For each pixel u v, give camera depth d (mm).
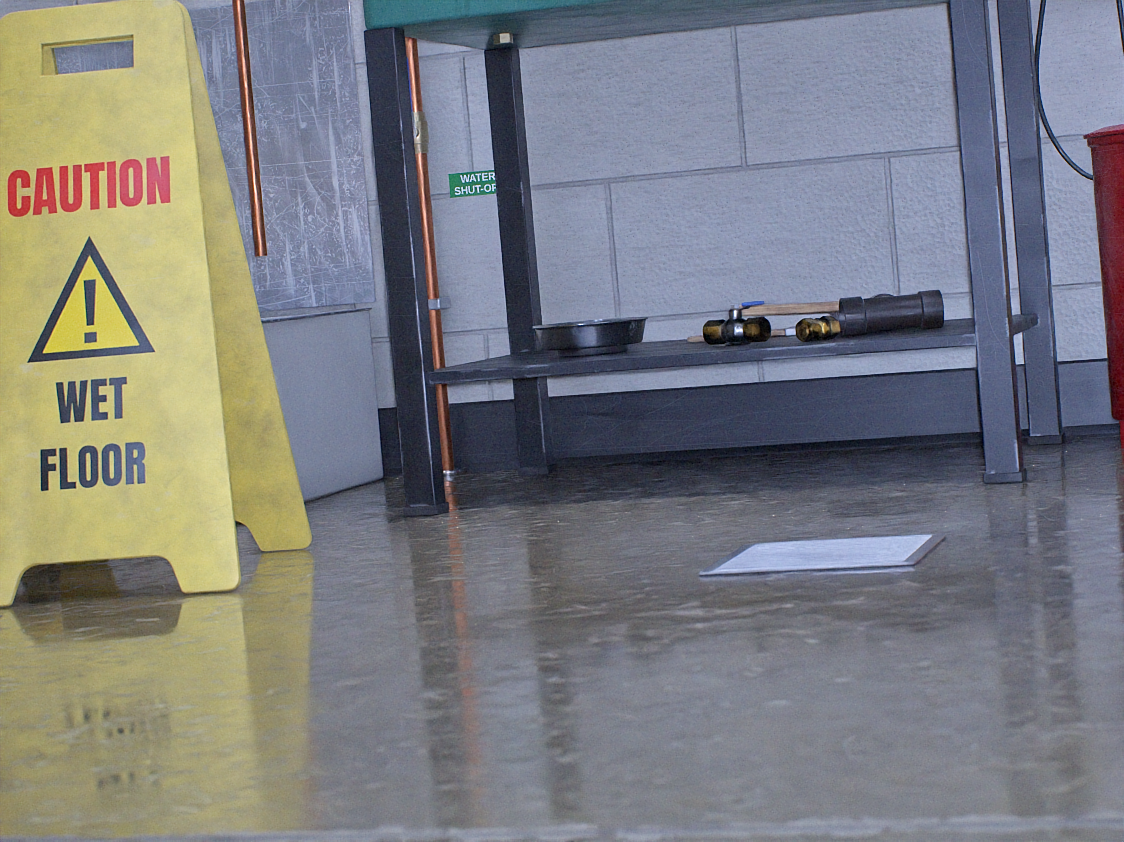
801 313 3439
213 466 2601
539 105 3742
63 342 2648
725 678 1818
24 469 2627
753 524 2783
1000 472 2992
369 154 3822
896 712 1634
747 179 3665
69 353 2645
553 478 3573
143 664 2126
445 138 3787
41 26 2721
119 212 2668
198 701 1913
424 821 1432
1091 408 3551
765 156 3655
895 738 1551
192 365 2625
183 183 2665
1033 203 3424
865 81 3606
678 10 3262
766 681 1791
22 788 1627
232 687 1966
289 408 3482
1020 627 1929
